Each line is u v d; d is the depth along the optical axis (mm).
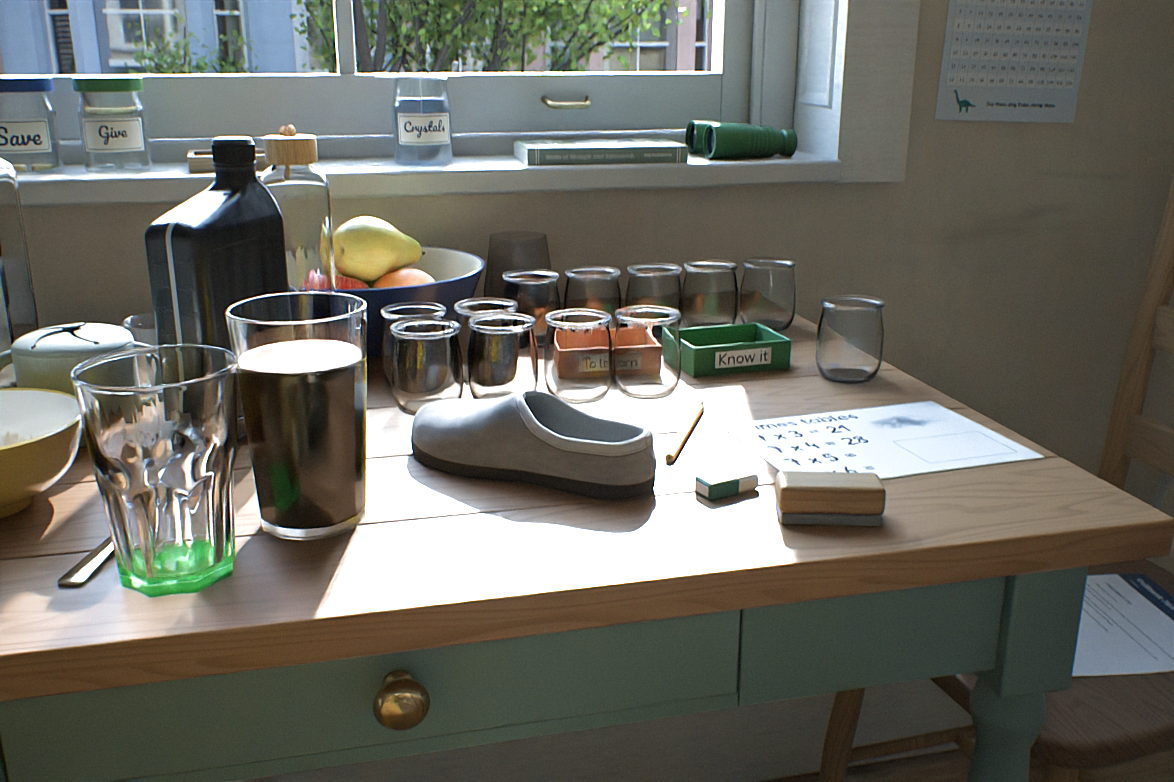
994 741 841
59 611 624
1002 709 828
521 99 1439
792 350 1160
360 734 693
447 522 741
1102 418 1639
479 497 782
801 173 1378
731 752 1626
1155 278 1345
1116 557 744
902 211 1461
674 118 1495
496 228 1336
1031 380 1589
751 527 734
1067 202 1517
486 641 695
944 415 953
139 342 898
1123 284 1579
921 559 705
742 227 1412
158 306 841
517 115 1443
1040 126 1473
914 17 1359
